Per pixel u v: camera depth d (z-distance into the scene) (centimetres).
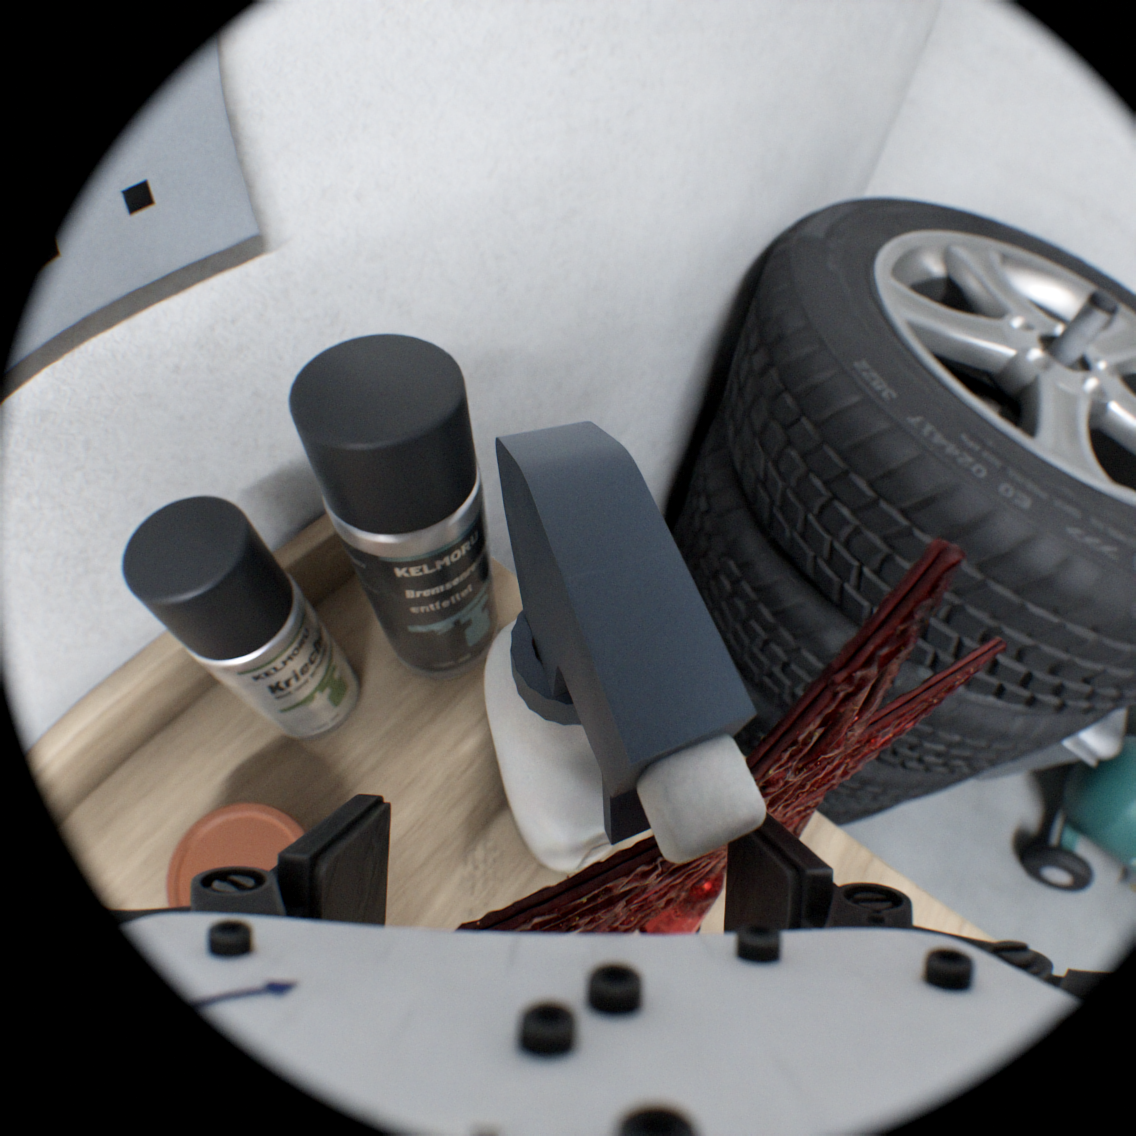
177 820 26.5
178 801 27.0
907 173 85.1
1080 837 118.1
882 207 67.7
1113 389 54.4
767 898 9.8
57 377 17.7
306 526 33.9
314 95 19.9
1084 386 55.5
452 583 25.5
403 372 19.8
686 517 84.5
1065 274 68.6
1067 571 37.9
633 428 68.6
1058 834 118.1
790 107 52.4
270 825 24.0
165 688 27.6
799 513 53.2
